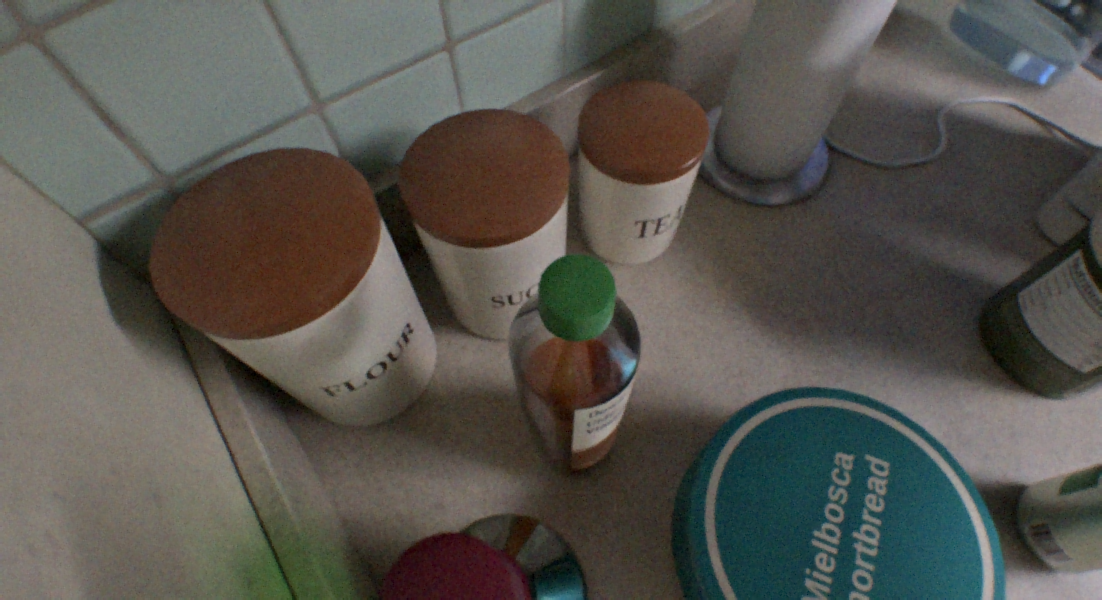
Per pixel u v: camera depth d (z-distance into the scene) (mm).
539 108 486
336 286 279
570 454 344
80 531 182
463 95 443
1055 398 434
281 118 361
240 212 304
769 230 521
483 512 404
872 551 316
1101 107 597
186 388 340
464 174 352
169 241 295
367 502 409
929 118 590
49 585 155
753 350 461
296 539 313
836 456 344
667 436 428
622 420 435
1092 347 372
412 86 406
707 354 461
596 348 346
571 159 570
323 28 334
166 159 333
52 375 219
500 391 449
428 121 441
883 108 598
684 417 435
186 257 290
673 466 417
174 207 307
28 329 222
